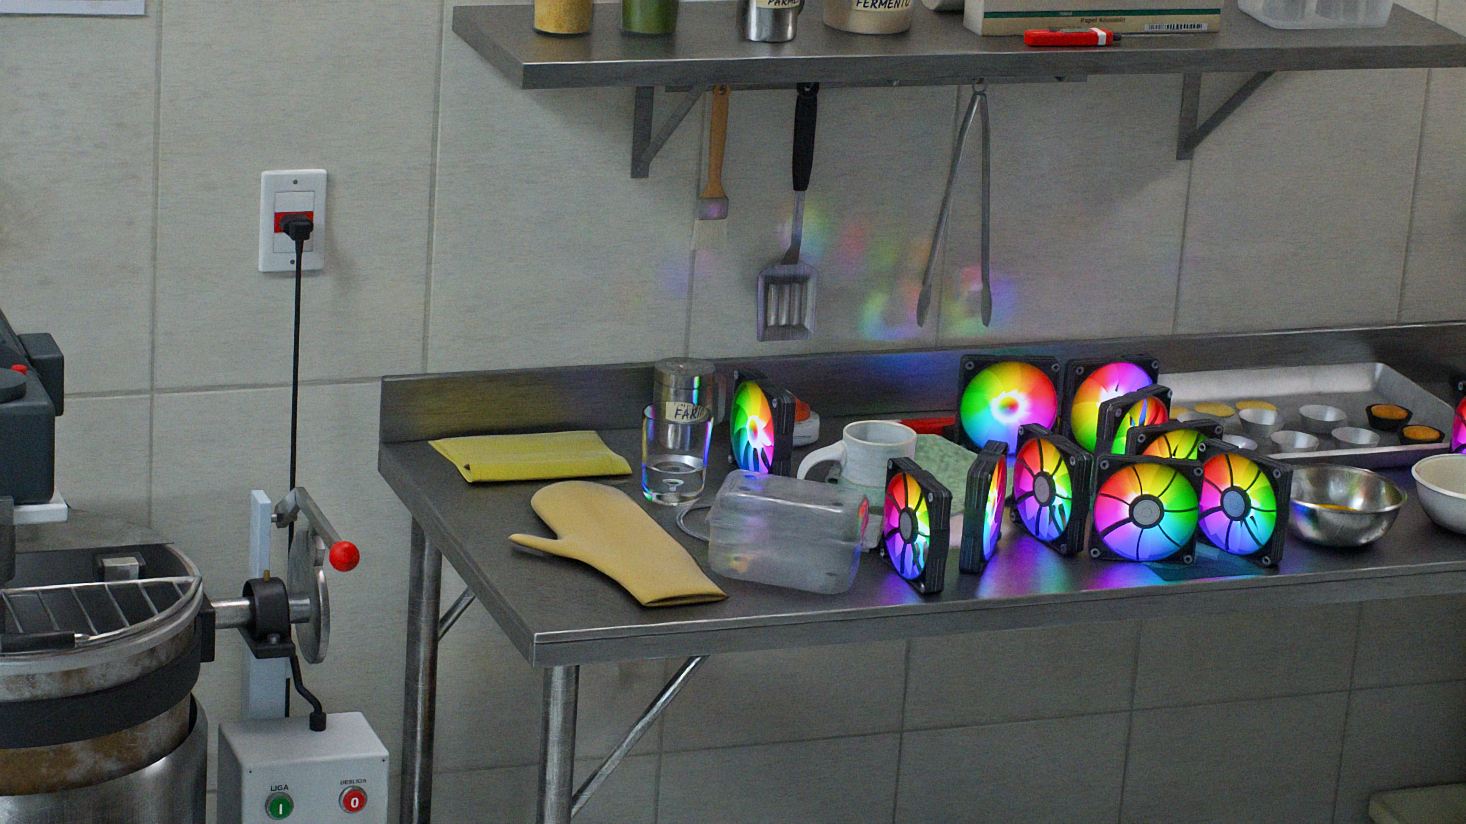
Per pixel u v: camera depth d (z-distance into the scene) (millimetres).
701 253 4651
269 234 4442
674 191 4611
